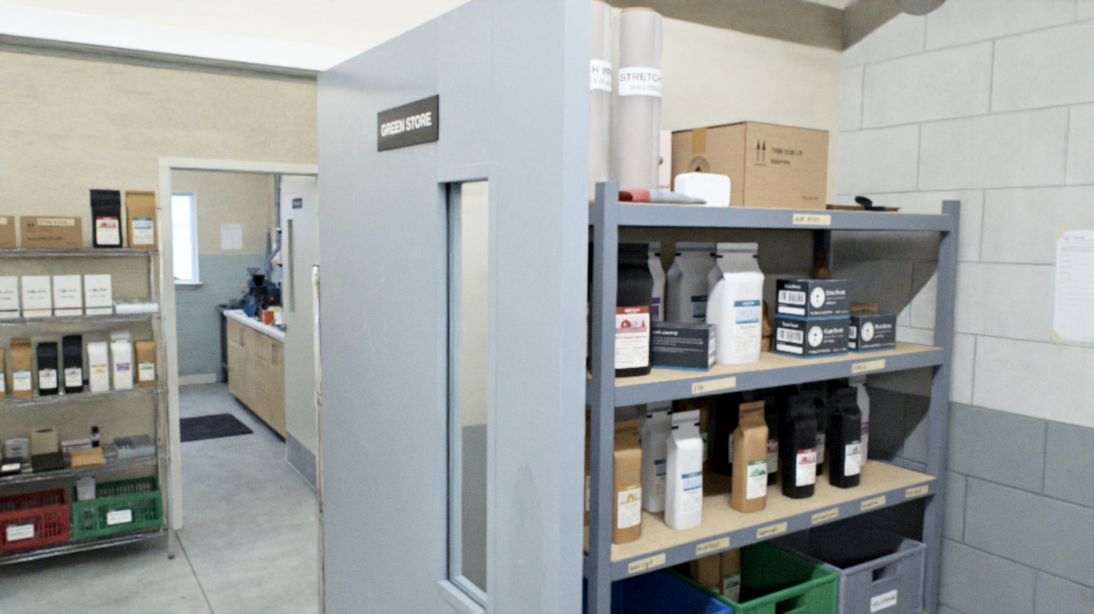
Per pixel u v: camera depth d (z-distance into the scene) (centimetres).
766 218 182.5
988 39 220.4
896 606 225.5
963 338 229.9
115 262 430.0
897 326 247.4
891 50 245.3
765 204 193.3
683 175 186.6
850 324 213.6
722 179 190.1
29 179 406.5
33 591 377.0
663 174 200.9
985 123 222.1
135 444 431.9
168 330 445.4
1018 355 217.1
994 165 220.5
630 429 178.1
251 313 732.7
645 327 173.5
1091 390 202.3
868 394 257.1
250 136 460.8
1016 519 219.3
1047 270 210.0
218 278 890.7
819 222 192.0
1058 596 211.0
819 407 226.5
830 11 255.7
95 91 418.4
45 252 411.9
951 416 233.9
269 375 655.4
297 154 475.6
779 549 226.0
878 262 252.1
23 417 413.9
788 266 255.5
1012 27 214.9
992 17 219.3
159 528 450.4
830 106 259.5
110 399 434.4
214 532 452.7
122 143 427.0
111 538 401.1
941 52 231.9
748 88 239.7
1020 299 216.1
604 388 162.2
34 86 404.2
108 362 432.3
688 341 181.5
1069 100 203.9
